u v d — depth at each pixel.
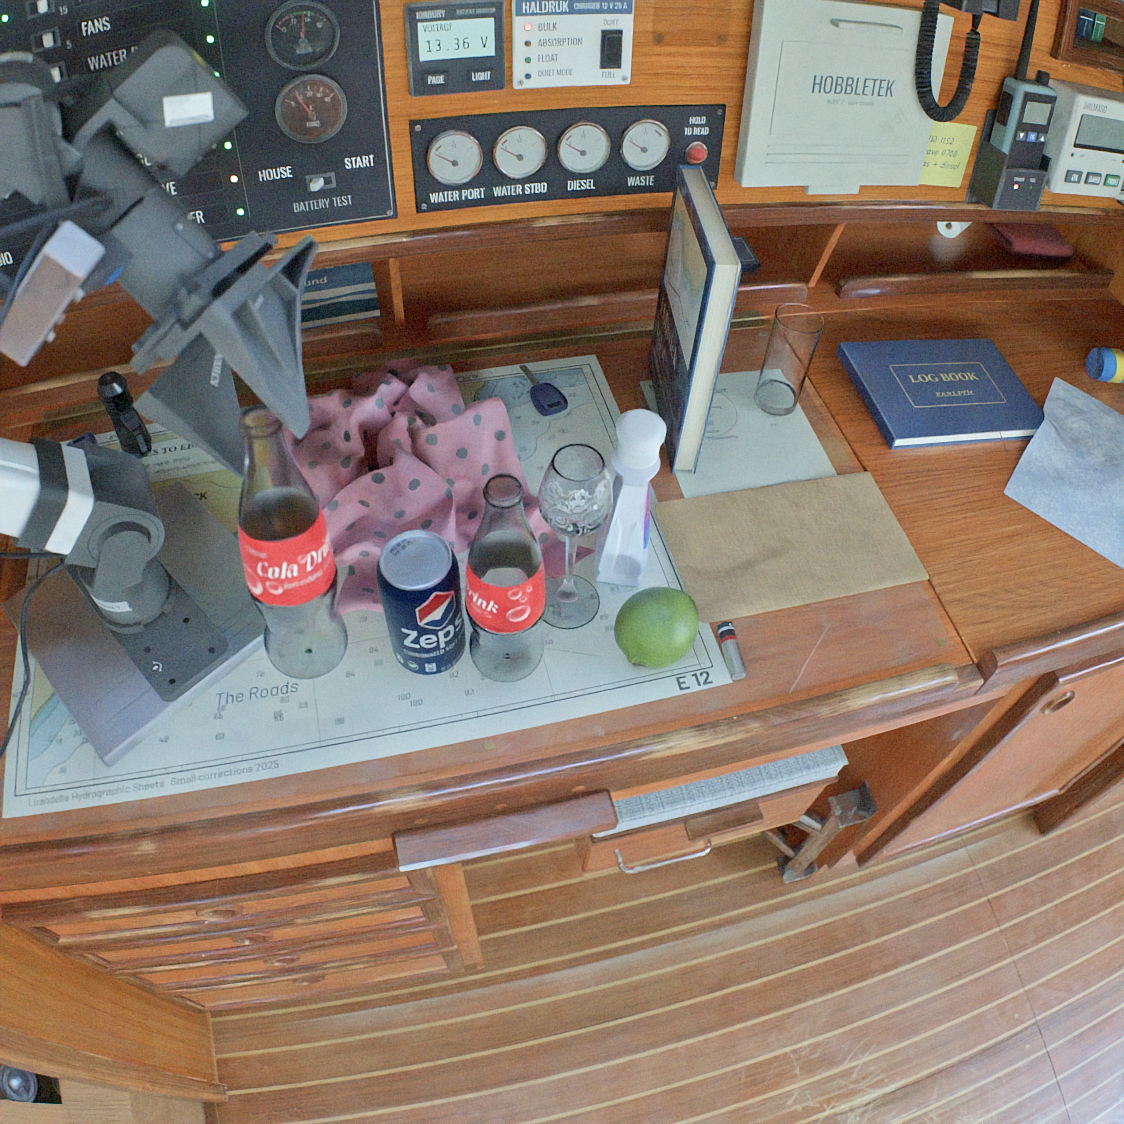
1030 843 1.436
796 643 0.706
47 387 0.824
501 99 0.676
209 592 0.687
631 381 0.898
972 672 0.695
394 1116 1.127
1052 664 0.714
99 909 0.638
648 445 0.614
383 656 0.679
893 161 0.771
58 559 0.718
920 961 1.303
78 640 0.649
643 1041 1.221
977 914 1.353
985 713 0.846
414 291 0.981
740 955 1.312
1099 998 1.241
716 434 0.855
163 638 0.645
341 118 0.645
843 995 1.269
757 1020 1.244
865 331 0.982
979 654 0.707
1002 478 0.843
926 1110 1.142
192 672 0.629
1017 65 0.723
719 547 0.761
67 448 0.555
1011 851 1.427
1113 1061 1.161
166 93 0.387
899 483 0.828
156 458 0.800
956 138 0.796
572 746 0.640
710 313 0.667
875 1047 1.213
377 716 0.646
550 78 0.667
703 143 0.745
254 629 0.668
